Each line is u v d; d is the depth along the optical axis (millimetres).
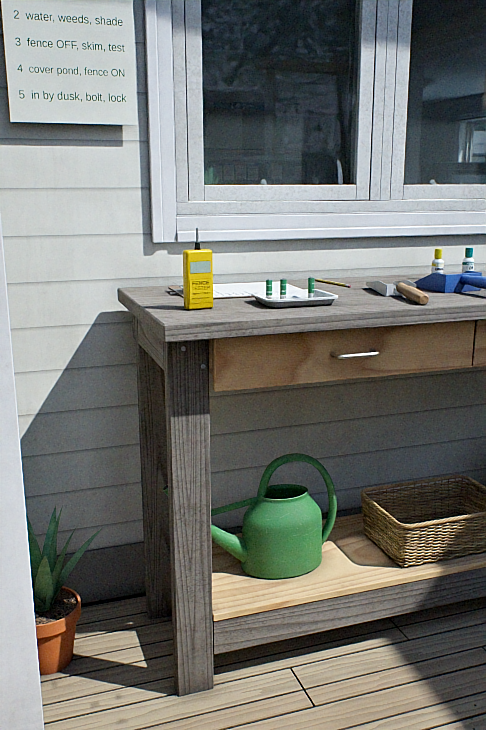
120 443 1994
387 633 1915
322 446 2209
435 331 1641
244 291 1759
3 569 1400
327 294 1617
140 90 1794
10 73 1668
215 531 1777
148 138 1818
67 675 1753
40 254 1808
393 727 1582
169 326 1370
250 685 1716
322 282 1954
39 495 1953
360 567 1861
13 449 1352
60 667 1766
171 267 1924
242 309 1529
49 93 1705
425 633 1914
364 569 1852
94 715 1620
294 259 2034
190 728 1581
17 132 1725
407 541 1825
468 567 1877
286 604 1716
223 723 1595
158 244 1898
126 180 1833
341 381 2177
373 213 2079
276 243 2005
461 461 2398
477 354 1694
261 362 1517
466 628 1936
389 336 1604
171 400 1500
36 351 1860
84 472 1979
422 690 1698
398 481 2333
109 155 1806
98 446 1975
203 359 1502
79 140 1775
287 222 1990
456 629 1938
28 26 1658
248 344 1498
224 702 1660
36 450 1921
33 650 1462
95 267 1859
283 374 1540
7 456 1352
